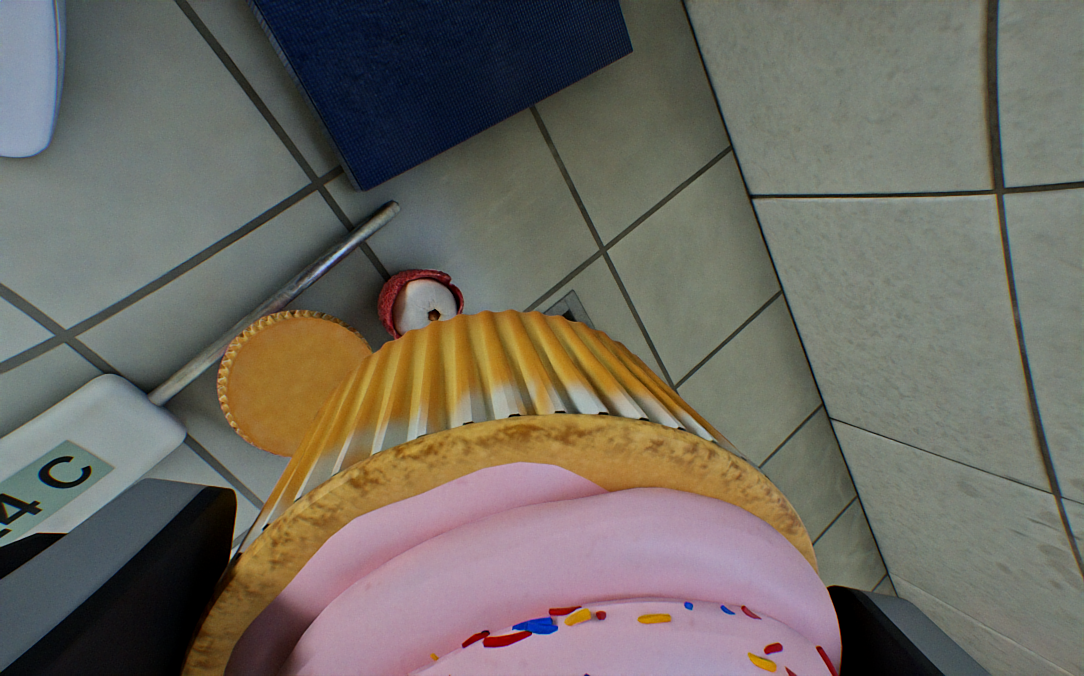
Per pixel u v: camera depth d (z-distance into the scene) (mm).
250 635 51
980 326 330
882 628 59
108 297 244
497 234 315
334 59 246
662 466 51
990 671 570
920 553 521
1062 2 235
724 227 390
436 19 261
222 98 247
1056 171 263
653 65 338
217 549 58
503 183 311
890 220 328
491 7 271
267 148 257
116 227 240
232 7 243
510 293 327
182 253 252
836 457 504
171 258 250
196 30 239
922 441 424
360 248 284
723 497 54
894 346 385
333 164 271
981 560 466
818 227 368
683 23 341
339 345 236
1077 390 319
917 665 55
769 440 459
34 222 231
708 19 334
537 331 71
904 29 267
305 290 277
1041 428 350
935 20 258
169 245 249
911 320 361
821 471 499
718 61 347
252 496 286
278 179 262
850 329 405
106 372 249
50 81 209
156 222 245
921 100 278
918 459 440
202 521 52
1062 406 330
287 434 229
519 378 59
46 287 236
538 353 65
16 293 233
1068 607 438
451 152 294
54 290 237
